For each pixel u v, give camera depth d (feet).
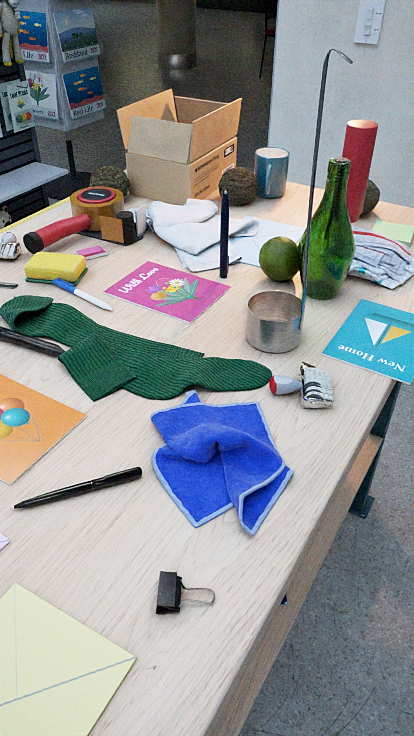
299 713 4.025
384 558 5.012
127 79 20.216
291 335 2.489
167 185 3.814
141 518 1.833
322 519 1.924
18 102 8.177
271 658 3.315
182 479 1.951
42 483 1.944
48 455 2.047
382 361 2.482
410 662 4.307
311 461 2.032
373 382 2.384
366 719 3.997
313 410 2.245
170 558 1.718
